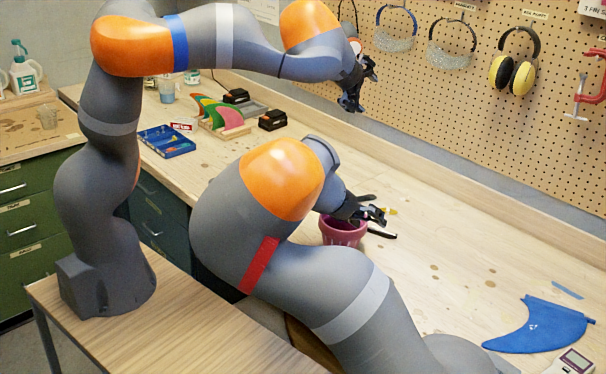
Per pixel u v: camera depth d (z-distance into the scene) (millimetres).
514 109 1514
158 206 2047
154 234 2078
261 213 662
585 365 1111
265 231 673
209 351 1268
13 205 2013
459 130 1682
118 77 1077
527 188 1588
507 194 1648
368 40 1850
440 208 1714
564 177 1461
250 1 2315
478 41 1532
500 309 1303
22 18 2287
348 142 2088
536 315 1276
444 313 1284
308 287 686
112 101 1067
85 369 2136
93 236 1238
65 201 1177
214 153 1986
